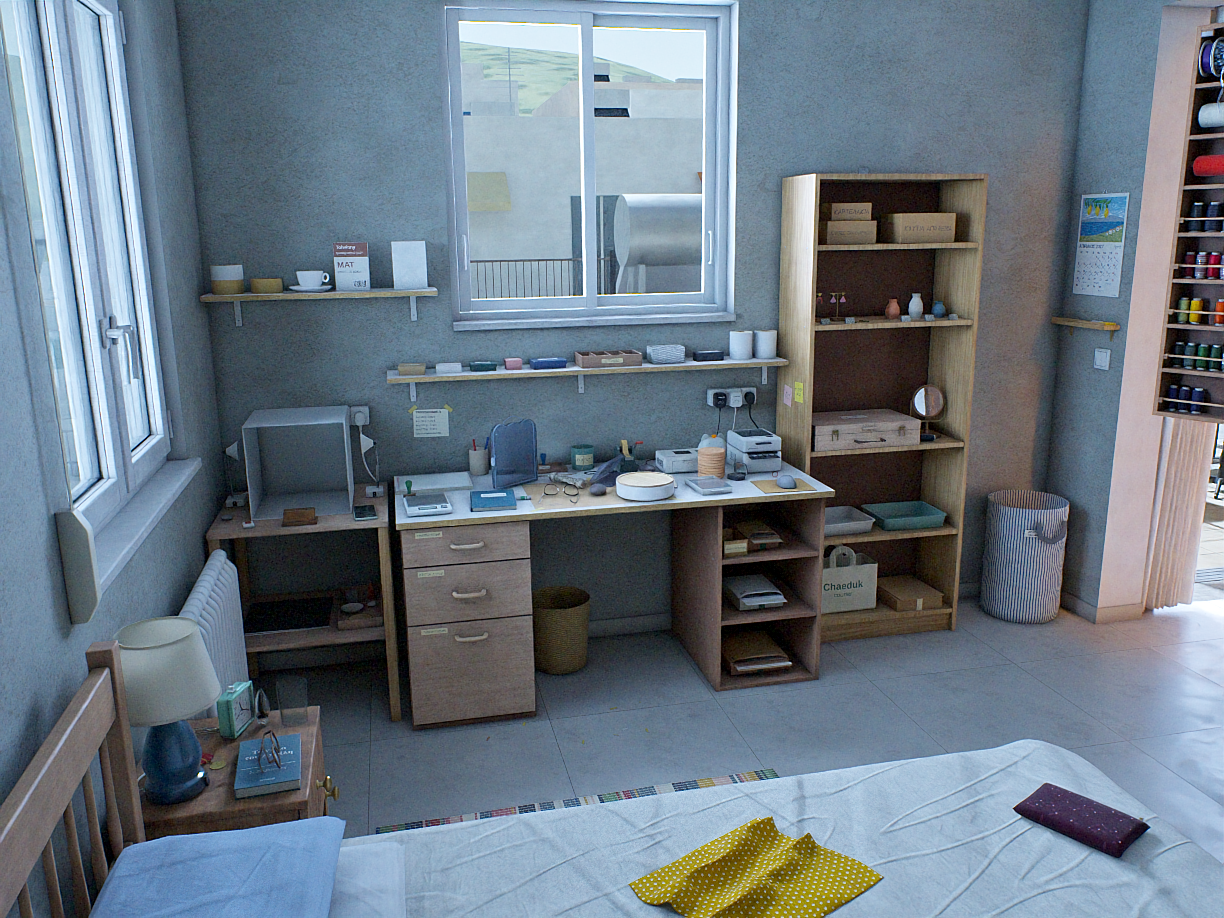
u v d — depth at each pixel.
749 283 3.870
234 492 3.588
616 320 3.755
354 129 3.427
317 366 3.578
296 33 3.320
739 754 3.138
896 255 3.963
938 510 4.036
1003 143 3.976
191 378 3.098
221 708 2.168
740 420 3.992
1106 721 3.314
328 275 3.394
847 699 3.492
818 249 3.570
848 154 3.842
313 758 2.114
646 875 1.789
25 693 1.605
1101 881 1.758
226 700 2.166
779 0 3.651
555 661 3.695
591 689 3.594
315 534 3.713
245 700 2.224
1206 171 2.536
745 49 3.664
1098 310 3.986
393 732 3.305
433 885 1.772
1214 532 5.303
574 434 3.850
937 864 1.811
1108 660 3.775
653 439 3.927
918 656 3.832
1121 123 3.798
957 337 3.883
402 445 3.711
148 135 2.741
